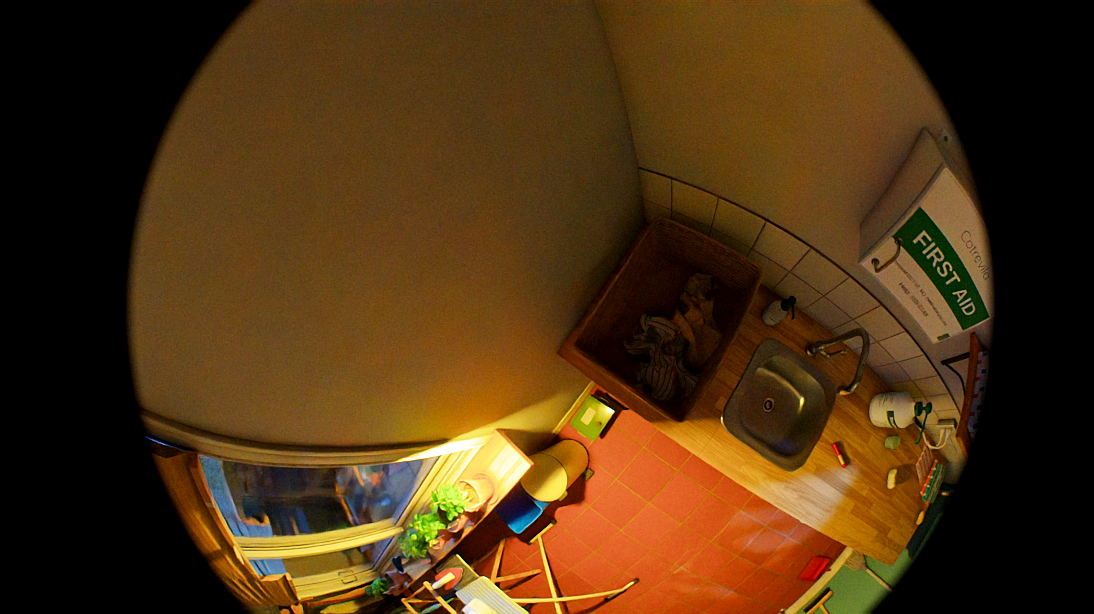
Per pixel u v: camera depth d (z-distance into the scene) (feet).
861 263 0.742
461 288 1.424
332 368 0.920
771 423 2.134
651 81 1.215
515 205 1.409
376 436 1.345
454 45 0.592
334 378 0.946
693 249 2.394
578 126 1.391
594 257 2.508
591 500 4.657
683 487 4.061
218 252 0.266
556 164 1.459
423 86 0.643
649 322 2.486
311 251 0.649
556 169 1.485
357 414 1.149
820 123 0.594
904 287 0.455
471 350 1.777
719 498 3.643
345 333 0.929
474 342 1.760
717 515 3.488
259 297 0.494
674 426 2.246
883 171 0.387
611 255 2.798
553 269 2.066
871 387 1.246
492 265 1.527
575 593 3.679
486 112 0.926
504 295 1.763
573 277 2.390
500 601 1.987
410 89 0.615
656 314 2.595
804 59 0.358
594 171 1.778
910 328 0.608
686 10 0.553
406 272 1.084
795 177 1.052
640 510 4.196
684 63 0.926
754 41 0.489
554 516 4.774
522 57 0.831
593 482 4.803
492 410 2.513
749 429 2.199
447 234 1.166
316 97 0.353
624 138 1.814
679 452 4.382
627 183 2.245
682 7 0.546
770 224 1.571
